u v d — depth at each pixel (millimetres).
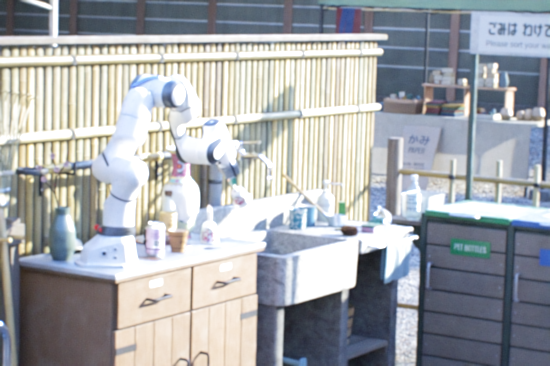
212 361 5798
